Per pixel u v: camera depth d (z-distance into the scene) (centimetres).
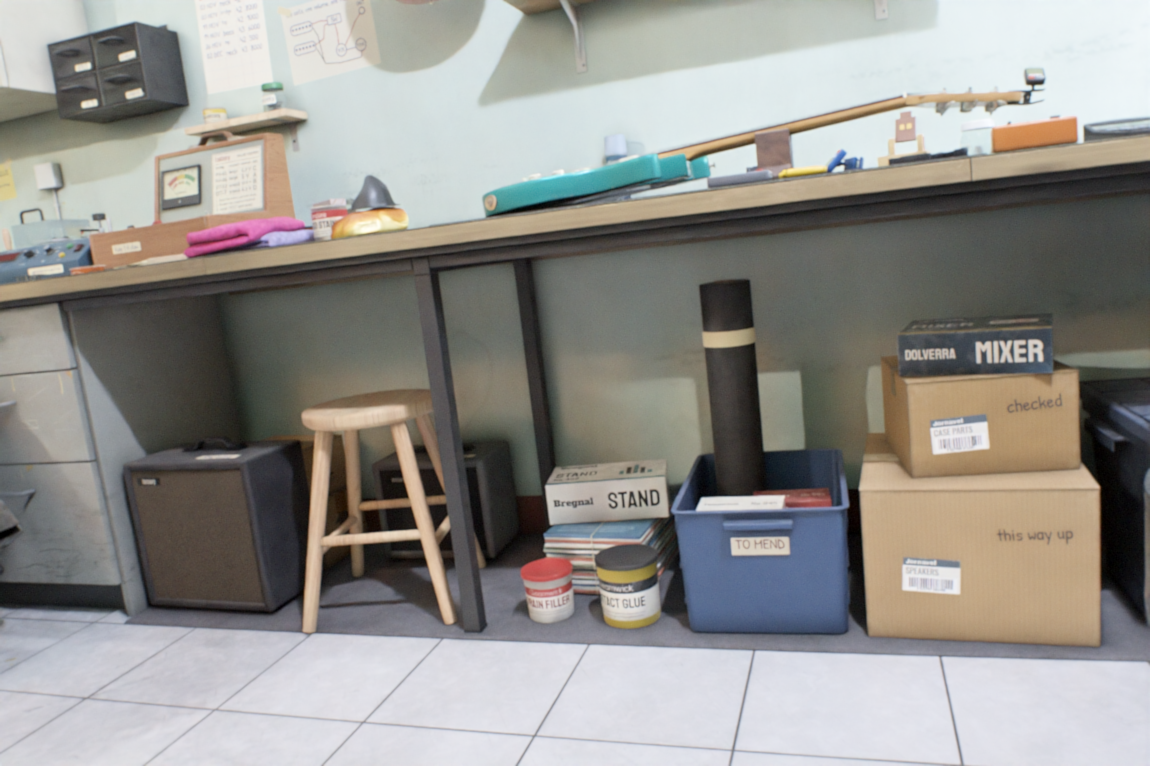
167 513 195.1
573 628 167.3
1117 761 109.8
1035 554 137.7
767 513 150.4
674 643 156.4
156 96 222.0
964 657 140.5
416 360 227.0
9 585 217.5
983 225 180.3
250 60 225.3
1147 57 165.7
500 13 203.0
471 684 150.9
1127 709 120.5
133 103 222.2
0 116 246.2
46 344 190.4
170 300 217.7
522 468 223.5
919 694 131.2
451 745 132.5
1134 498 141.3
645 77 195.7
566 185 155.7
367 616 184.6
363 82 216.9
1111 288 175.1
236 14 224.1
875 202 133.6
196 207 212.1
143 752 140.1
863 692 133.7
